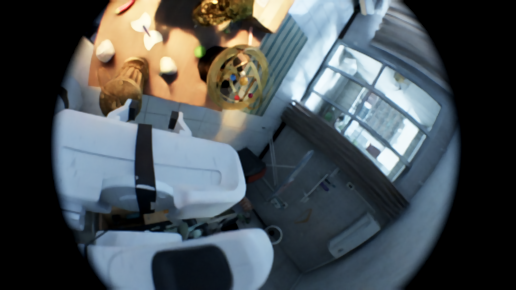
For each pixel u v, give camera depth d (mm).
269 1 301
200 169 116
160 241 53
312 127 1872
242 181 129
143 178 65
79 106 261
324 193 1854
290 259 2068
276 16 356
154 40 259
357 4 1270
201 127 1452
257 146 2419
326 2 1078
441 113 725
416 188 968
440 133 747
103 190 50
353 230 1373
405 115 1154
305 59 1662
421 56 739
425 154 916
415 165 1016
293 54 1482
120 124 81
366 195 1446
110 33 158
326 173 1862
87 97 280
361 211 1459
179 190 87
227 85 449
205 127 1487
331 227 1710
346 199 1628
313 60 1763
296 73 1761
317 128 1791
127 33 194
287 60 1504
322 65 1962
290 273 1791
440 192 537
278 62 1455
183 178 100
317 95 2094
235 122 1725
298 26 1206
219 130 1648
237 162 145
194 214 105
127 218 1038
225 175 128
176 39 301
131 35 206
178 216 99
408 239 620
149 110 959
